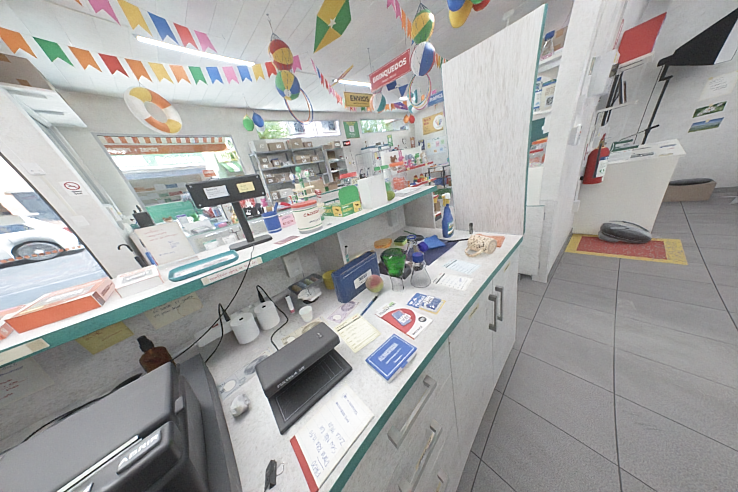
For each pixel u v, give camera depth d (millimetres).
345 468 421
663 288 1763
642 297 1704
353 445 447
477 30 3787
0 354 467
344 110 6750
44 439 350
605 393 1175
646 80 3184
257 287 930
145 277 620
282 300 1005
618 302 1683
